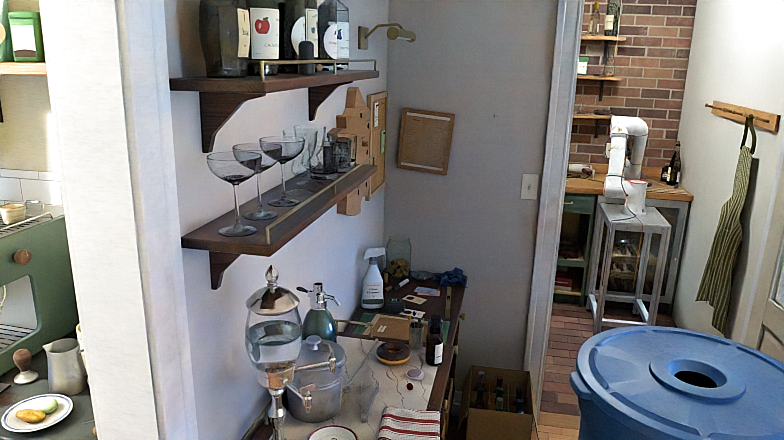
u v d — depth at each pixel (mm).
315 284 1545
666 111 4290
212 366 1180
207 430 1178
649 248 3940
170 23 938
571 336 3778
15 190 1830
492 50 2428
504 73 2443
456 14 2419
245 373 1342
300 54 1204
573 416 2922
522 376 2730
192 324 1089
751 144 2949
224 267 1130
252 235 1041
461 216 2650
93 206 899
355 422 1438
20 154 1799
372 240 2534
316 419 1427
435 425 1421
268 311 1134
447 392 2751
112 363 978
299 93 1535
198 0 1014
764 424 1460
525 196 2559
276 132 1407
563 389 3165
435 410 1498
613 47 4251
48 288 1596
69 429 1282
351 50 1976
